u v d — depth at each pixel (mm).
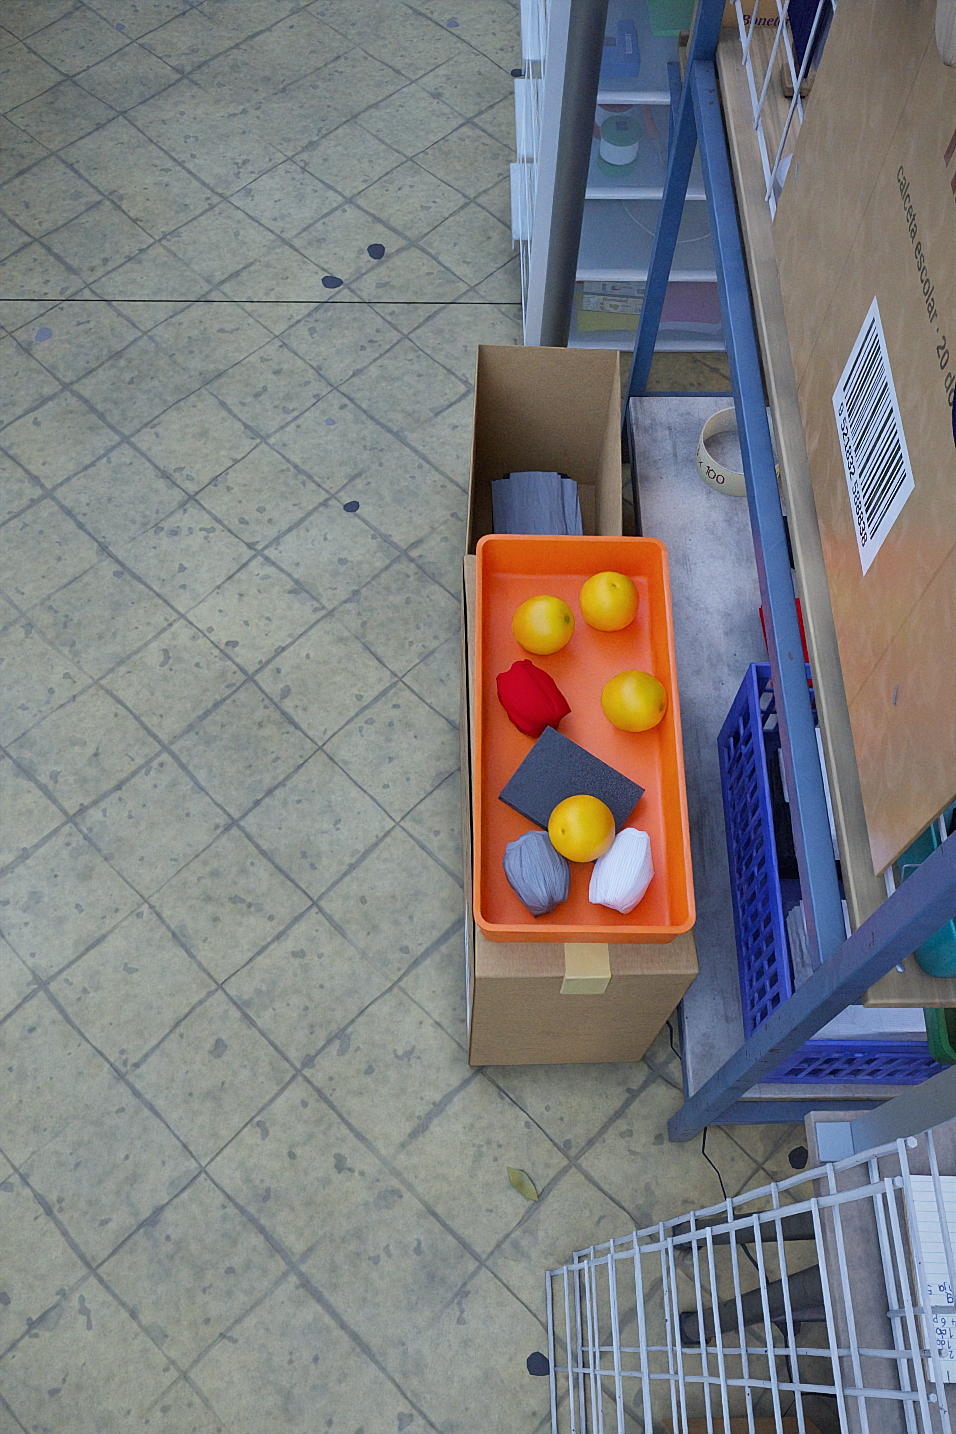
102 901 1635
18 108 2350
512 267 2184
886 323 814
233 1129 1506
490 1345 1404
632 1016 1323
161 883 1648
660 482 1772
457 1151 1500
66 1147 1493
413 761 1738
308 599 1858
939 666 726
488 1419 1371
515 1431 1366
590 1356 1220
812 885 923
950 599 710
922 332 752
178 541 1901
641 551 1342
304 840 1681
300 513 1930
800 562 1036
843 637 903
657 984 1211
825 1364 1403
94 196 2245
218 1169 1485
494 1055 1488
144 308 2121
